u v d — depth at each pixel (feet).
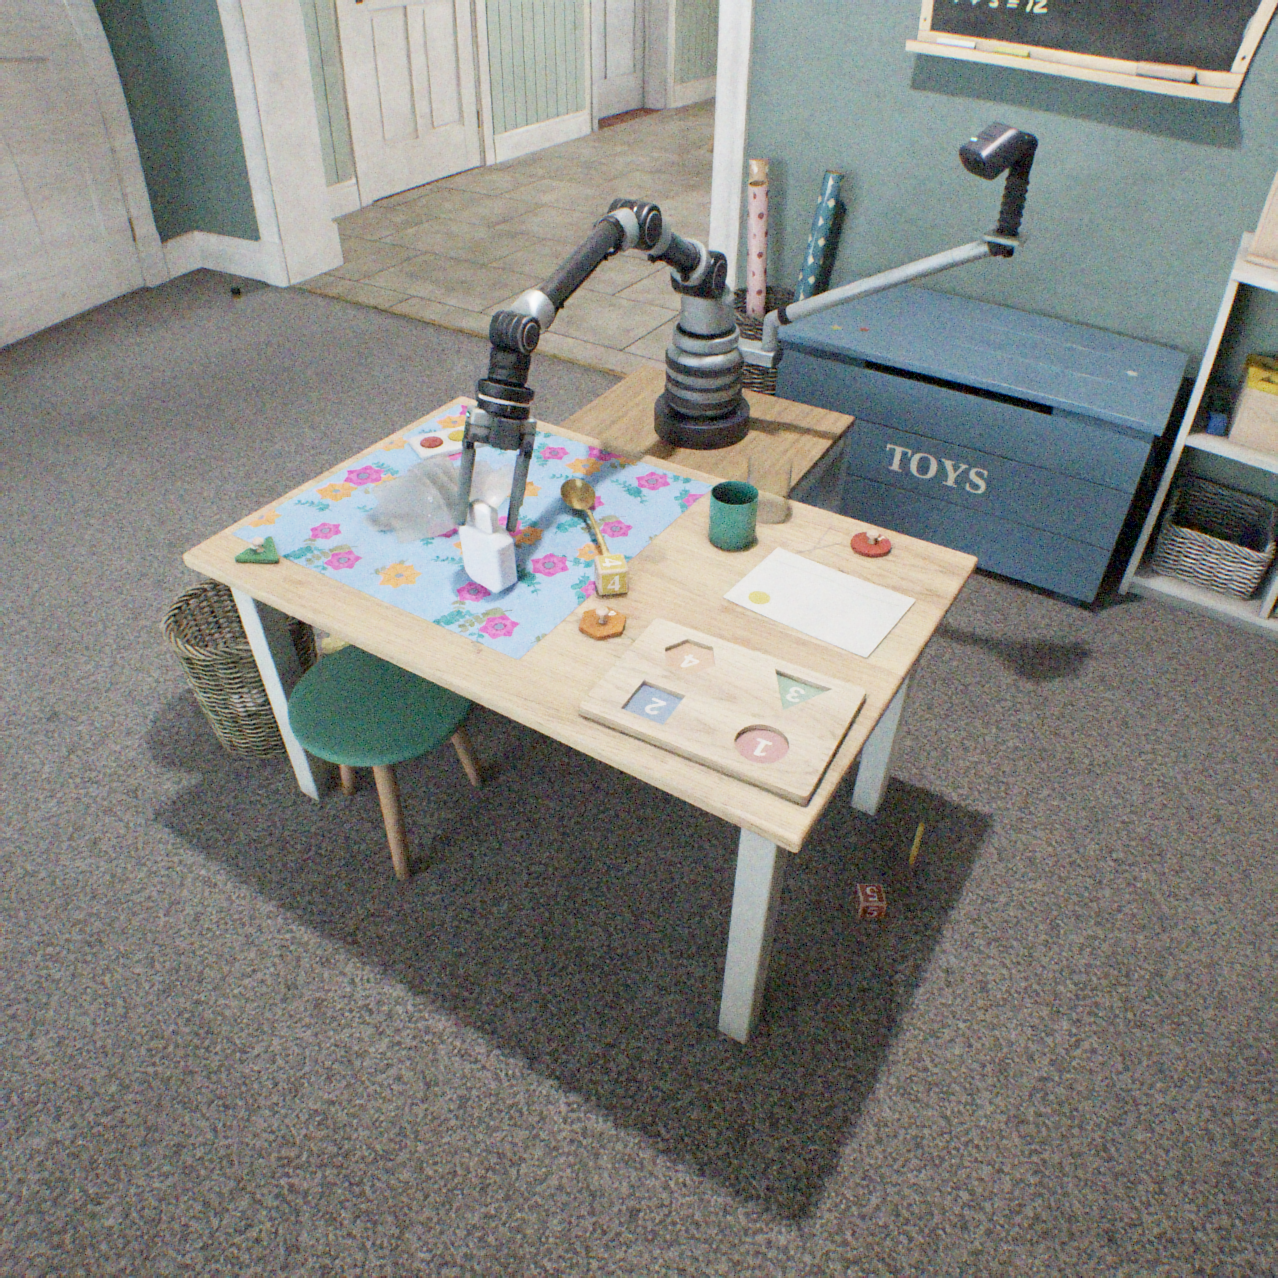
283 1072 4.204
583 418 5.846
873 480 7.146
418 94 14.449
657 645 3.800
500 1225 3.736
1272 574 6.550
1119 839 5.274
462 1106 4.114
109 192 10.873
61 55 9.844
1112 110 6.202
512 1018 4.432
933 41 6.510
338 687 4.745
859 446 7.045
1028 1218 3.743
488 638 3.880
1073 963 4.678
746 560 4.338
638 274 12.116
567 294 3.893
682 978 4.598
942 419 6.587
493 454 5.047
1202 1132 3.986
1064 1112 4.095
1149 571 6.934
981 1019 4.451
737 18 7.140
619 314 11.076
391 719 4.576
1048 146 6.582
